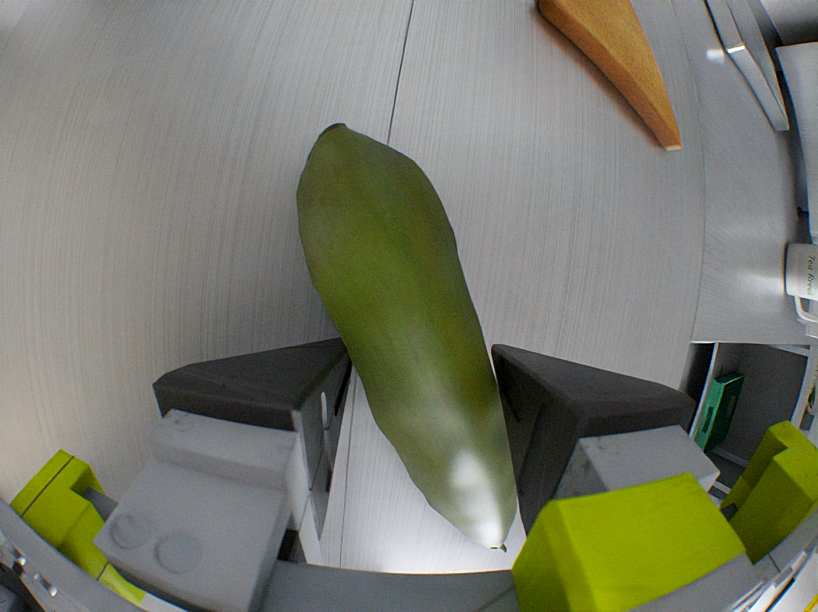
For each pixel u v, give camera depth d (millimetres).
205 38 80
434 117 108
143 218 85
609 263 140
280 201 98
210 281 95
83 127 71
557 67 120
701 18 165
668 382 172
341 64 96
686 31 154
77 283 79
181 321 93
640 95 124
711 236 173
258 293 100
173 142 84
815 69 159
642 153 141
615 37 115
